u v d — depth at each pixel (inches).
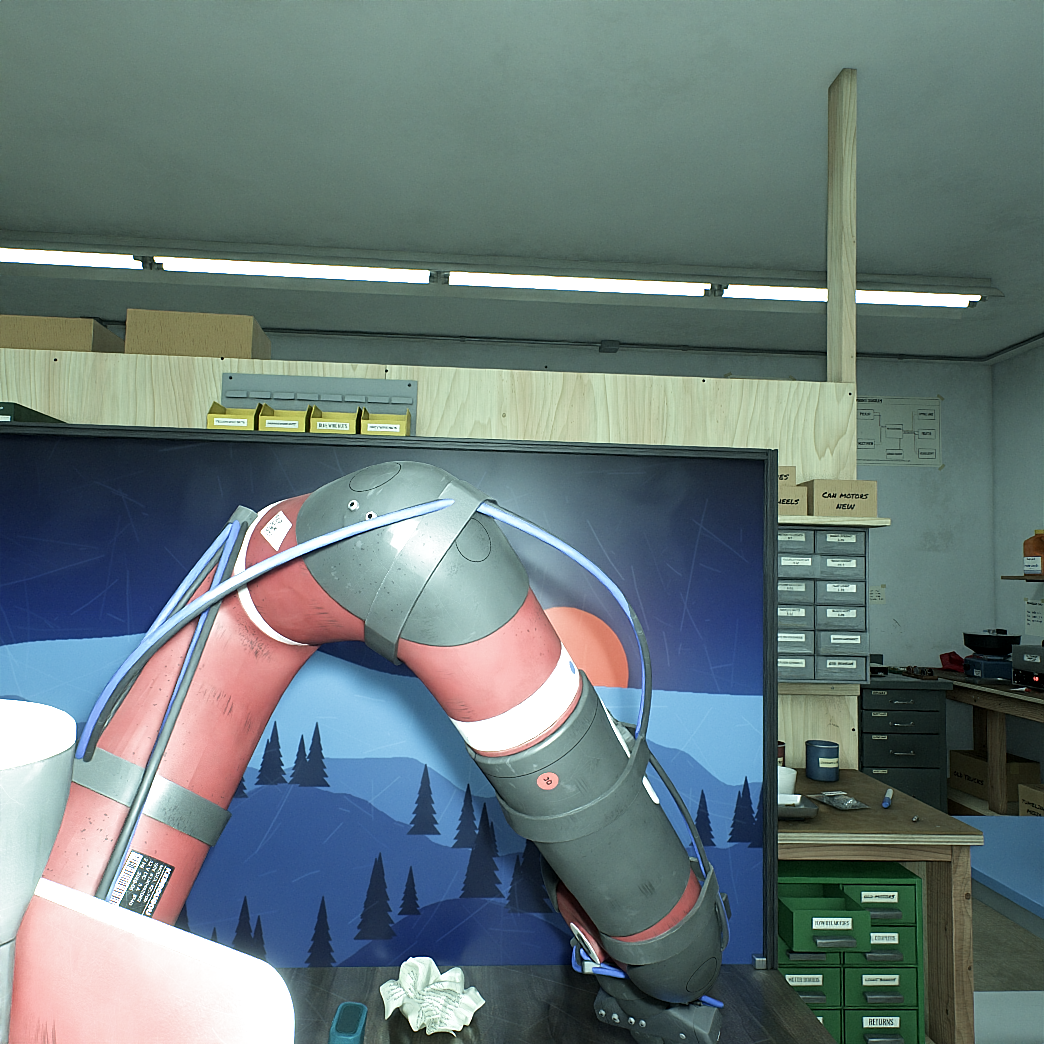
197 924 53.45
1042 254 131.37
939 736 162.12
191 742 19.54
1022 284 144.31
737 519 57.61
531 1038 46.12
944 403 194.95
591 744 20.12
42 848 9.17
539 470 56.86
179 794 18.70
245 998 7.40
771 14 77.56
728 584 57.27
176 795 18.66
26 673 53.70
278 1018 7.43
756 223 121.99
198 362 78.71
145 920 8.66
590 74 87.16
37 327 82.57
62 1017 8.50
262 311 168.57
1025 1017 85.58
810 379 193.19
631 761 21.24
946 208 116.11
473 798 55.15
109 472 54.86
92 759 18.36
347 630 19.37
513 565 19.00
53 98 94.48
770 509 57.03
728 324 169.61
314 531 18.53
